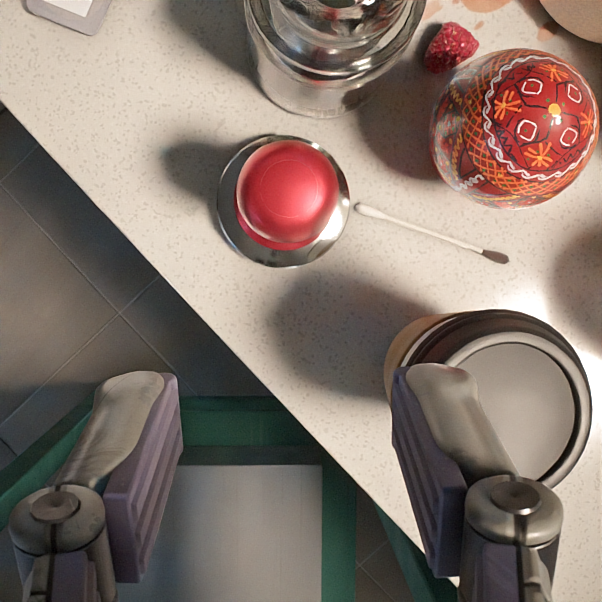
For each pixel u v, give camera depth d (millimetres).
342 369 335
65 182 1228
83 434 110
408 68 329
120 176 331
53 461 828
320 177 246
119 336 1239
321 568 1101
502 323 229
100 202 332
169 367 1242
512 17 328
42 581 79
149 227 332
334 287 333
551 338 227
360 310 333
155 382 122
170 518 996
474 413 110
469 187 269
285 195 245
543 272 332
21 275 1235
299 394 335
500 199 265
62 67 329
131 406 115
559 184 254
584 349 334
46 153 1227
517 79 240
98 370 1241
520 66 243
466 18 328
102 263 1234
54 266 1234
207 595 1001
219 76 329
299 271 333
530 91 236
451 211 331
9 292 1236
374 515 1251
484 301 333
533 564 78
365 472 336
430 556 96
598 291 333
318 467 993
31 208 1230
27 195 1230
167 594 1001
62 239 1232
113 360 1240
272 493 994
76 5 316
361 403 335
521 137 238
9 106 330
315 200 246
